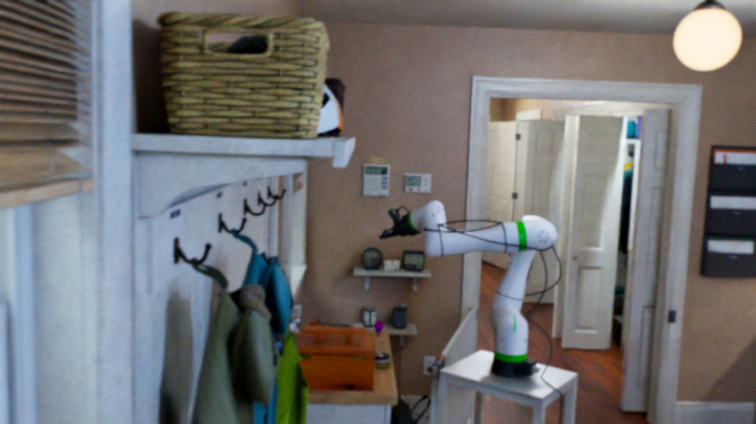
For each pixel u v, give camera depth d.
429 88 4.062
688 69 4.094
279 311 1.442
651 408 4.395
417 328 4.221
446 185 4.128
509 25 3.921
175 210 1.111
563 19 3.668
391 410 4.212
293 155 0.934
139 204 0.954
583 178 5.756
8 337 0.824
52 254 0.856
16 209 0.812
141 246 0.976
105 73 0.842
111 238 0.871
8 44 0.629
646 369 4.543
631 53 4.073
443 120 4.085
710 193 4.176
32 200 0.679
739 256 4.162
